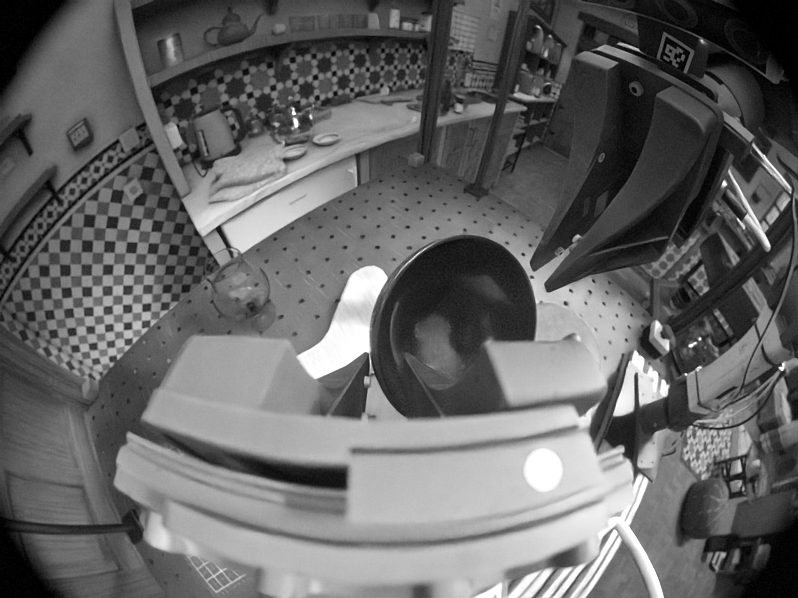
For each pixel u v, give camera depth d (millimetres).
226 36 417
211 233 605
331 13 668
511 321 175
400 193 689
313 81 928
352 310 459
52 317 434
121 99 341
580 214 111
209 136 621
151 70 360
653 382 355
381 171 1021
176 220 877
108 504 339
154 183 683
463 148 1377
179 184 570
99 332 719
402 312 167
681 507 684
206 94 613
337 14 688
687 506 634
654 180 56
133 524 182
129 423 298
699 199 58
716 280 692
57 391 194
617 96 54
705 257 868
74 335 576
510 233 630
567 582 183
